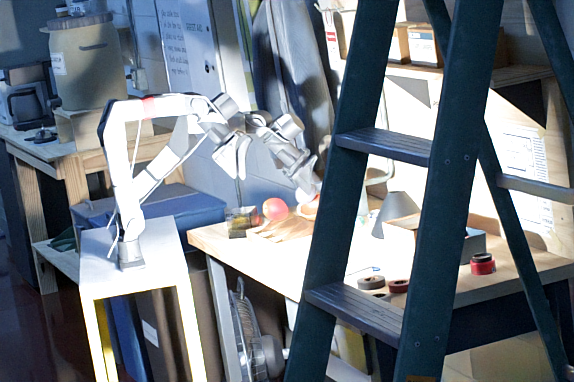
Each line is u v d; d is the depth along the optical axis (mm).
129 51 7068
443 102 2369
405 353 2381
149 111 4070
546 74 3429
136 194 4448
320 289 2761
